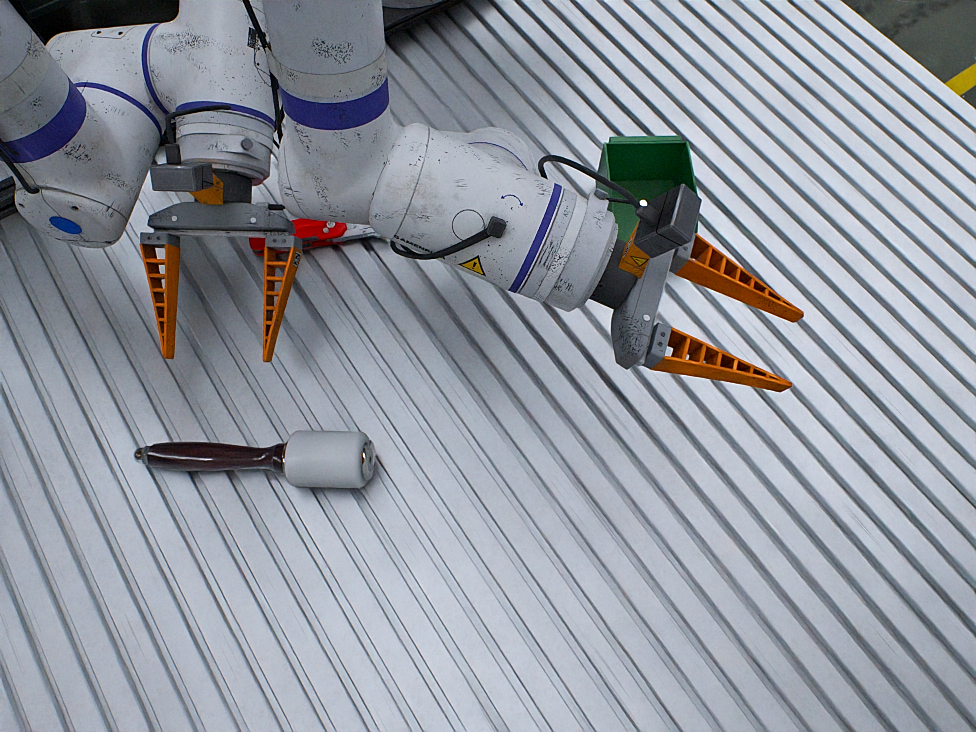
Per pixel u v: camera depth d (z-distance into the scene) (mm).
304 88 630
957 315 889
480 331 877
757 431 839
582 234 600
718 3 1108
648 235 558
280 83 649
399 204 590
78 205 708
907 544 775
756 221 944
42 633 735
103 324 878
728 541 775
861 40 1077
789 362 862
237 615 742
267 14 601
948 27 2120
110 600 748
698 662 726
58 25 2108
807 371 858
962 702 712
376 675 720
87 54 776
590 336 875
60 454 811
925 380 862
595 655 728
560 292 618
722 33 1082
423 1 1041
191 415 831
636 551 771
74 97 672
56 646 730
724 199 958
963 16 2139
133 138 759
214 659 726
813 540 788
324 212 734
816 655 729
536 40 1074
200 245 939
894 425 830
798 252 932
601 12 1099
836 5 1107
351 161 687
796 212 950
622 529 780
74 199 705
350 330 877
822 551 783
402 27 1075
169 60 754
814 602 750
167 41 756
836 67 1055
